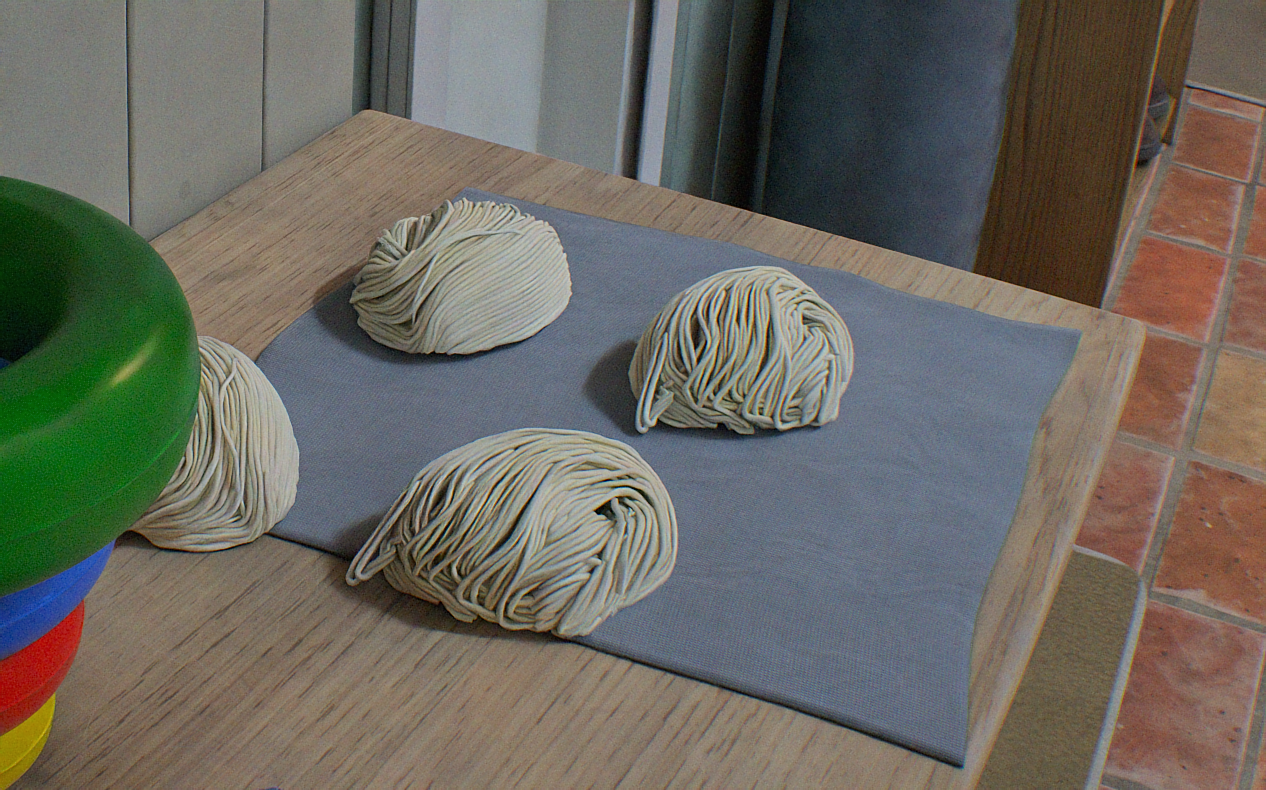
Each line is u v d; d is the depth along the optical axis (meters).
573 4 1.265
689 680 0.530
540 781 0.490
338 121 0.905
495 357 0.699
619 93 1.271
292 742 0.504
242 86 0.820
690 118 1.461
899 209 1.423
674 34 1.288
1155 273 1.791
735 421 0.646
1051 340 0.712
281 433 0.607
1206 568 1.326
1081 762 1.122
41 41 0.688
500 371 0.690
